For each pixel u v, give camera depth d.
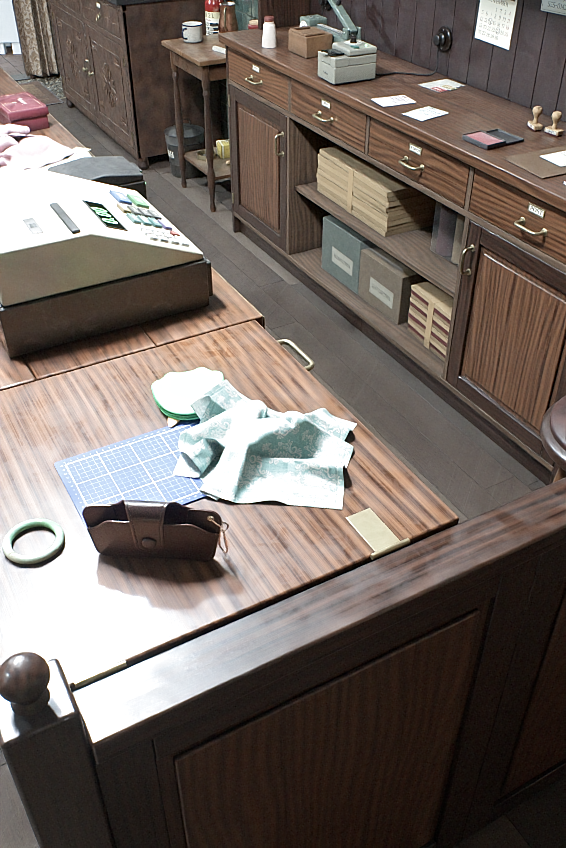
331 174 3.214
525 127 2.498
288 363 1.435
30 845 1.683
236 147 3.703
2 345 1.482
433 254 2.890
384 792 1.355
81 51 4.944
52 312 1.431
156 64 4.381
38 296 1.408
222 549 1.069
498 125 2.514
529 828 1.708
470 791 1.547
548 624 1.303
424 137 2.478
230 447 1.195
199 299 1.568
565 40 2.442
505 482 2.562
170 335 1.509
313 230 3.562
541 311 2.299
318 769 1.189
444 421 2.810
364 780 1.289
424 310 2.924
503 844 1.683
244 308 1.587
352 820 1.352
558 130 2.421
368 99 2.726
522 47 2.594
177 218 4.146
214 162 4.266
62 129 2.427
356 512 1.139
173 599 1.016
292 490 1.171
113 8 4.241
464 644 1.201
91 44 4.750
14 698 0.787
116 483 1.183
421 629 1.106
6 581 1.040
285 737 1.089
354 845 1.416
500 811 1.704
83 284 1.438
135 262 1.464
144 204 1.658
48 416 1.314
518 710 1.442
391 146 2.679
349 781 1.264
